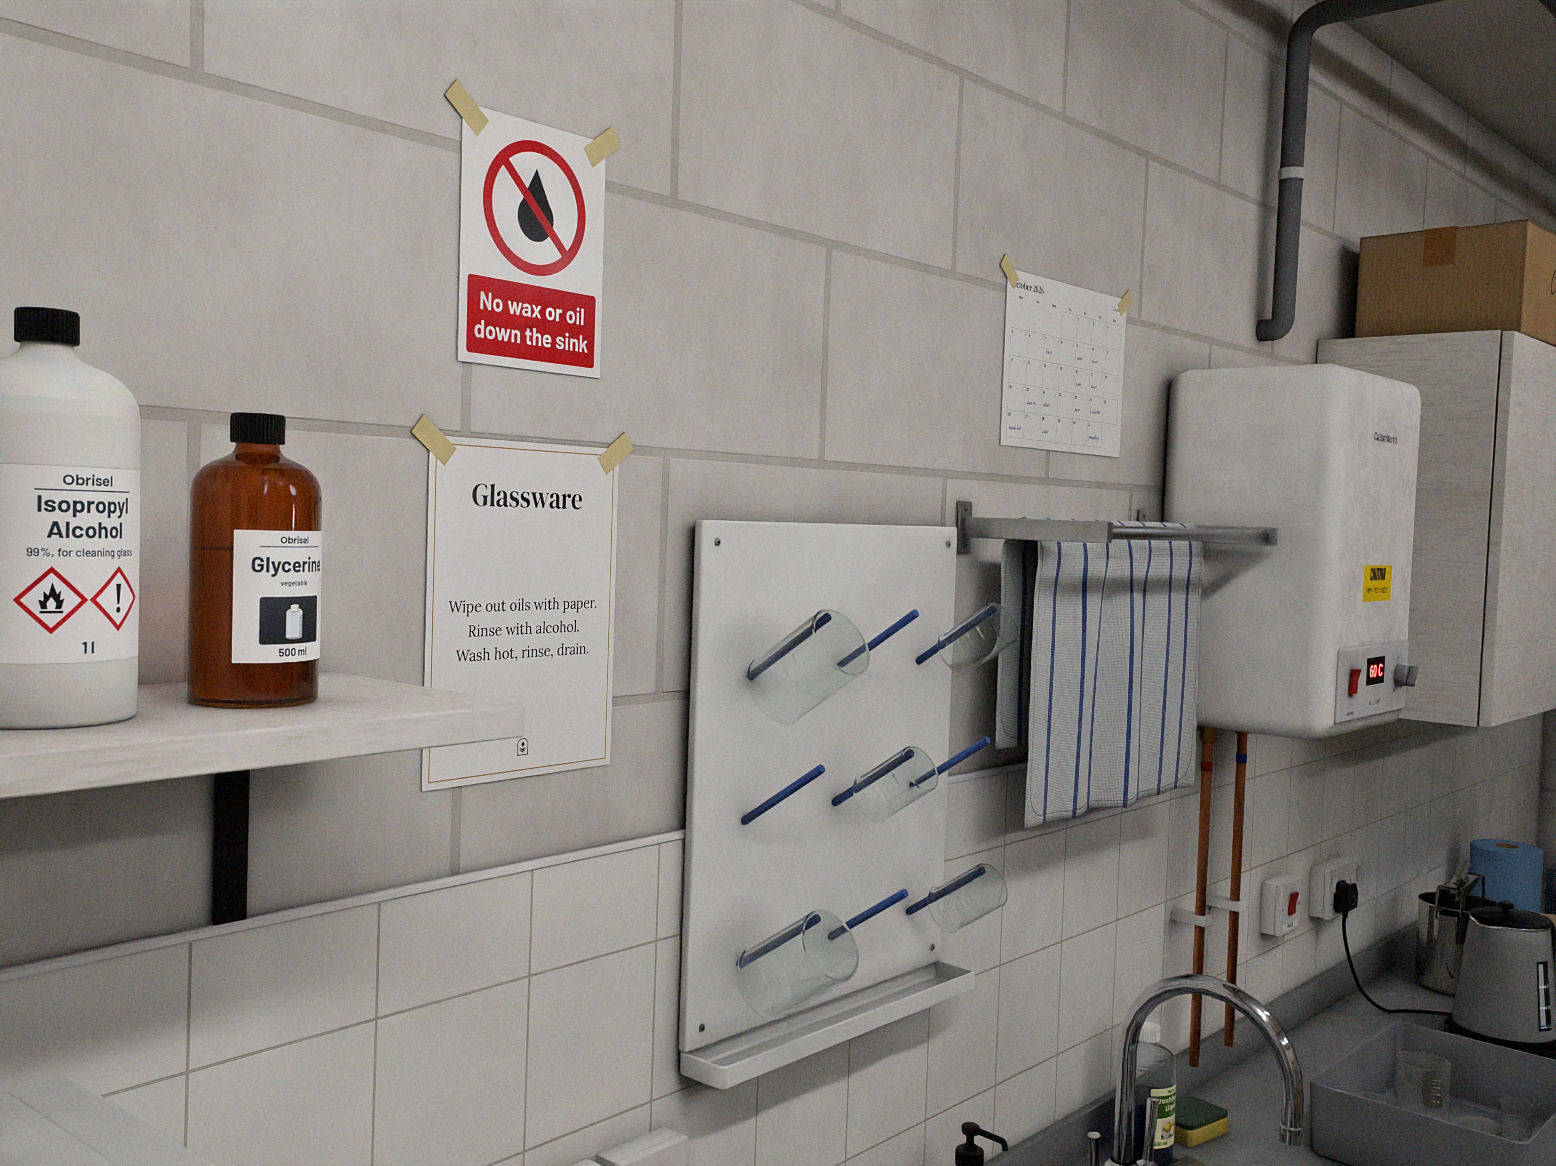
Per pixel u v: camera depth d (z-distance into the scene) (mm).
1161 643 1897
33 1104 838
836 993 1545
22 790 715
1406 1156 1934
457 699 954
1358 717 2003
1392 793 2878
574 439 1256
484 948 1205
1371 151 2611
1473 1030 2448
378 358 1106
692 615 1362
